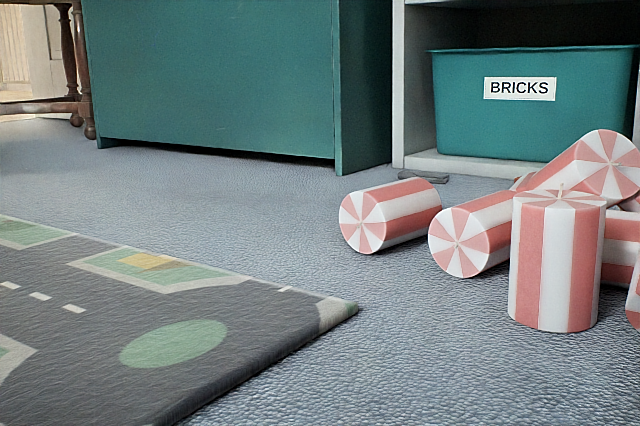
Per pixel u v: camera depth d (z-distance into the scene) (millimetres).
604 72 986
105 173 1231
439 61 1138
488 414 394
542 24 1297
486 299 572
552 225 482
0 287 615
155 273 632
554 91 1035
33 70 2344
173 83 1344
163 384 420
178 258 677
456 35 1299
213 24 1241
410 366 456
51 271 649
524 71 1056
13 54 4509
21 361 465
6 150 1573
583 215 477
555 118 1047
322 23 1091
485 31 1369
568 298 492
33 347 488
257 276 646
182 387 416
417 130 1216
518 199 510
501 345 484
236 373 432
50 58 2224
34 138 1789
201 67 1285
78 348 481
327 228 812
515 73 1066
